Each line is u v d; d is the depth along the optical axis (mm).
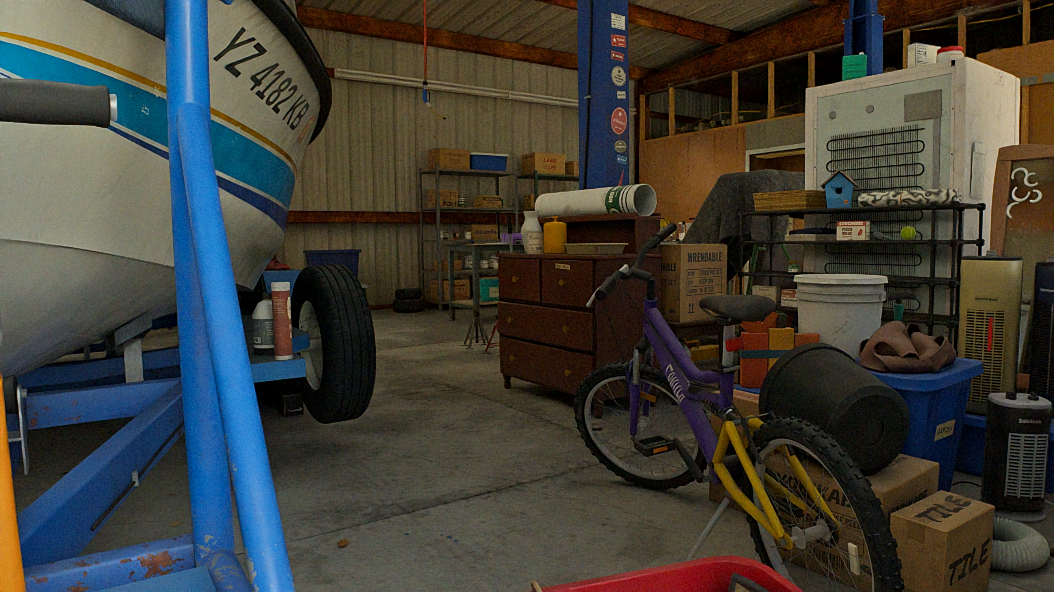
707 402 1724
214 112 1329
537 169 9301
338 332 2516
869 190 3375
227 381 606
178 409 1619
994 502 2007
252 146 1588
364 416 3360
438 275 8433
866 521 1169
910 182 3206
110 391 1781
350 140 8430
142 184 1178
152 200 1240
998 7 6541
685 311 3480
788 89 12487
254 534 548
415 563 1805
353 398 2611
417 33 8652
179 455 2735
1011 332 2311
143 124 1108
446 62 9082
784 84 12362
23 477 2450
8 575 351
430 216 9096
